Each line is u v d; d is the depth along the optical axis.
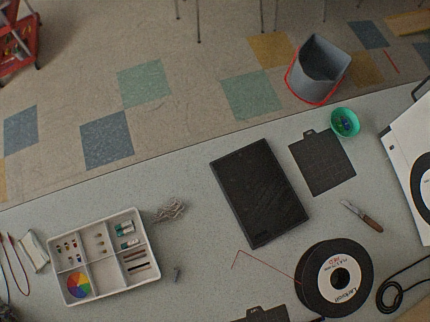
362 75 1.772
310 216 0.711
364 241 0.691
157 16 1.890
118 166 1.536
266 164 0.742
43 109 1.645
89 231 0.685
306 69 1.757
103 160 1.545
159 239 0.688
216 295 0.649
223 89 1.694
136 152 1.562
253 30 1.856
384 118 0.808
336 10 1.978
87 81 1.708
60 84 1.703
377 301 0.632
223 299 0.646
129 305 0.634
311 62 1.743
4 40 1.726
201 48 1.792
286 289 0.654
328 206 0.720
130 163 1.542
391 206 0.721
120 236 0.675
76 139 1.582
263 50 1.799
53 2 1.988
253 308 0.639
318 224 0.705
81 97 1.670
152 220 0.695
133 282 0.650
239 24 1.872
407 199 0.713
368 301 0.639
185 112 1.642
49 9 1.959
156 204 0.714
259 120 1.635
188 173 0.741
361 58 1.822
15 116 1.630
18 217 0.690
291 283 0.659
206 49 1.790
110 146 1.571
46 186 1.489
